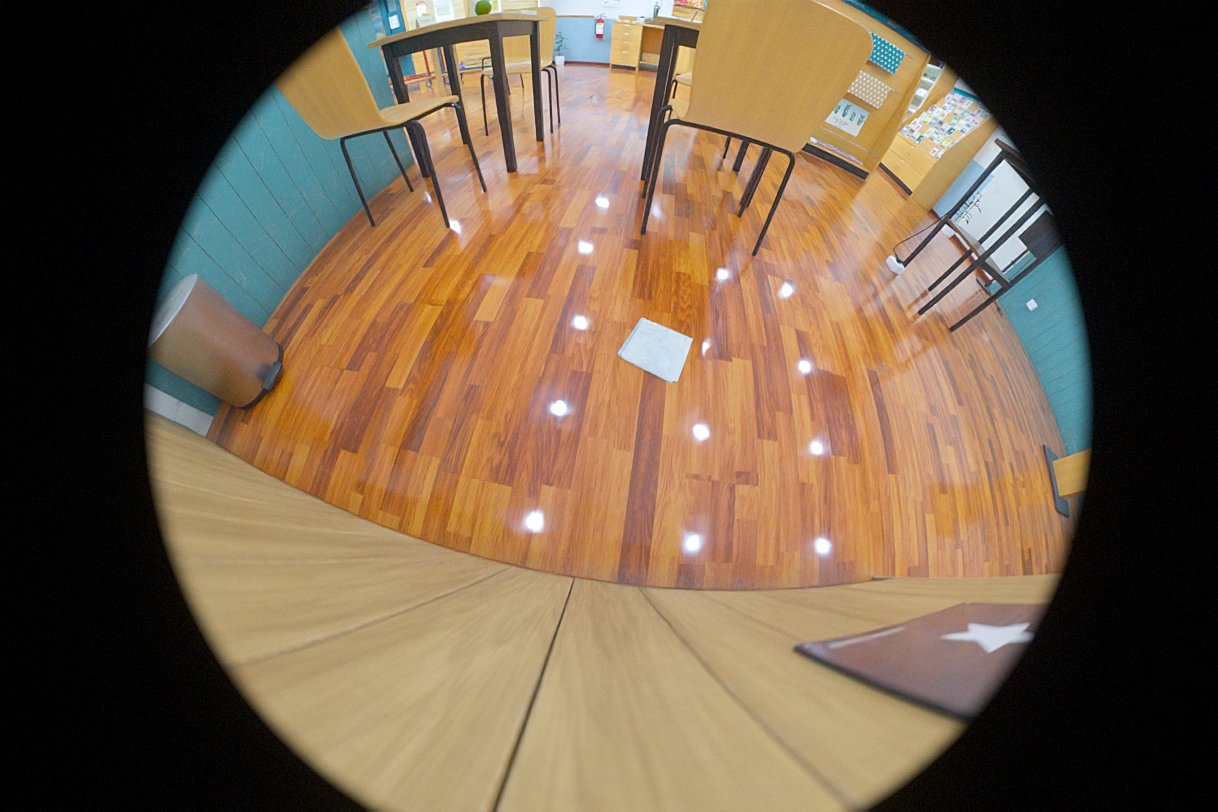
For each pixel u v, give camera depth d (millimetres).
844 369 850
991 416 896
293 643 69
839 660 135
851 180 1944
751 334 856
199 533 89
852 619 244
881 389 839
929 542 619
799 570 581
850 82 354
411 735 56
